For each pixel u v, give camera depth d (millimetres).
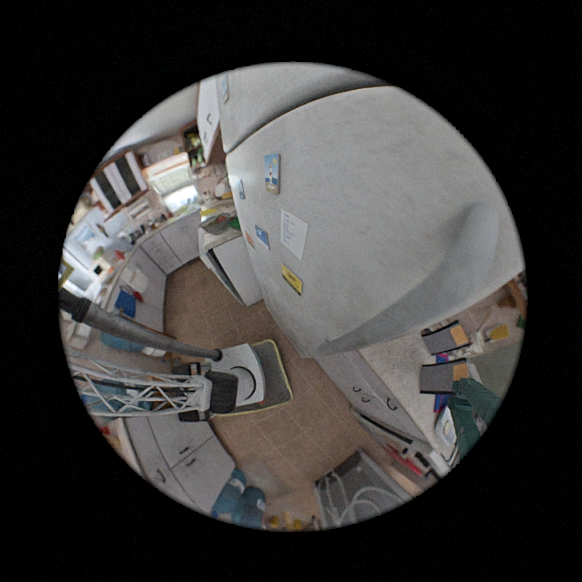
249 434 593
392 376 221
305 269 214
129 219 608
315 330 333
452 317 286
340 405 775
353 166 55
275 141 80
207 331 1107
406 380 207
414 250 58
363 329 87
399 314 51
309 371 967
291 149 78
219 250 619
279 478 322
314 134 50
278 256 289
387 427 309
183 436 267
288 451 518
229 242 626
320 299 223
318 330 313
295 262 232
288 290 356
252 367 569
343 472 301
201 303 1295
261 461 432
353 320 167
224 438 525
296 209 144
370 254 95
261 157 118
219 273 742
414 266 63
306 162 81
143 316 690
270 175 129
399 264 74
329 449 519
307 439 594
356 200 75
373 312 125
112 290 339
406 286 76
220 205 1227
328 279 173
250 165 152
